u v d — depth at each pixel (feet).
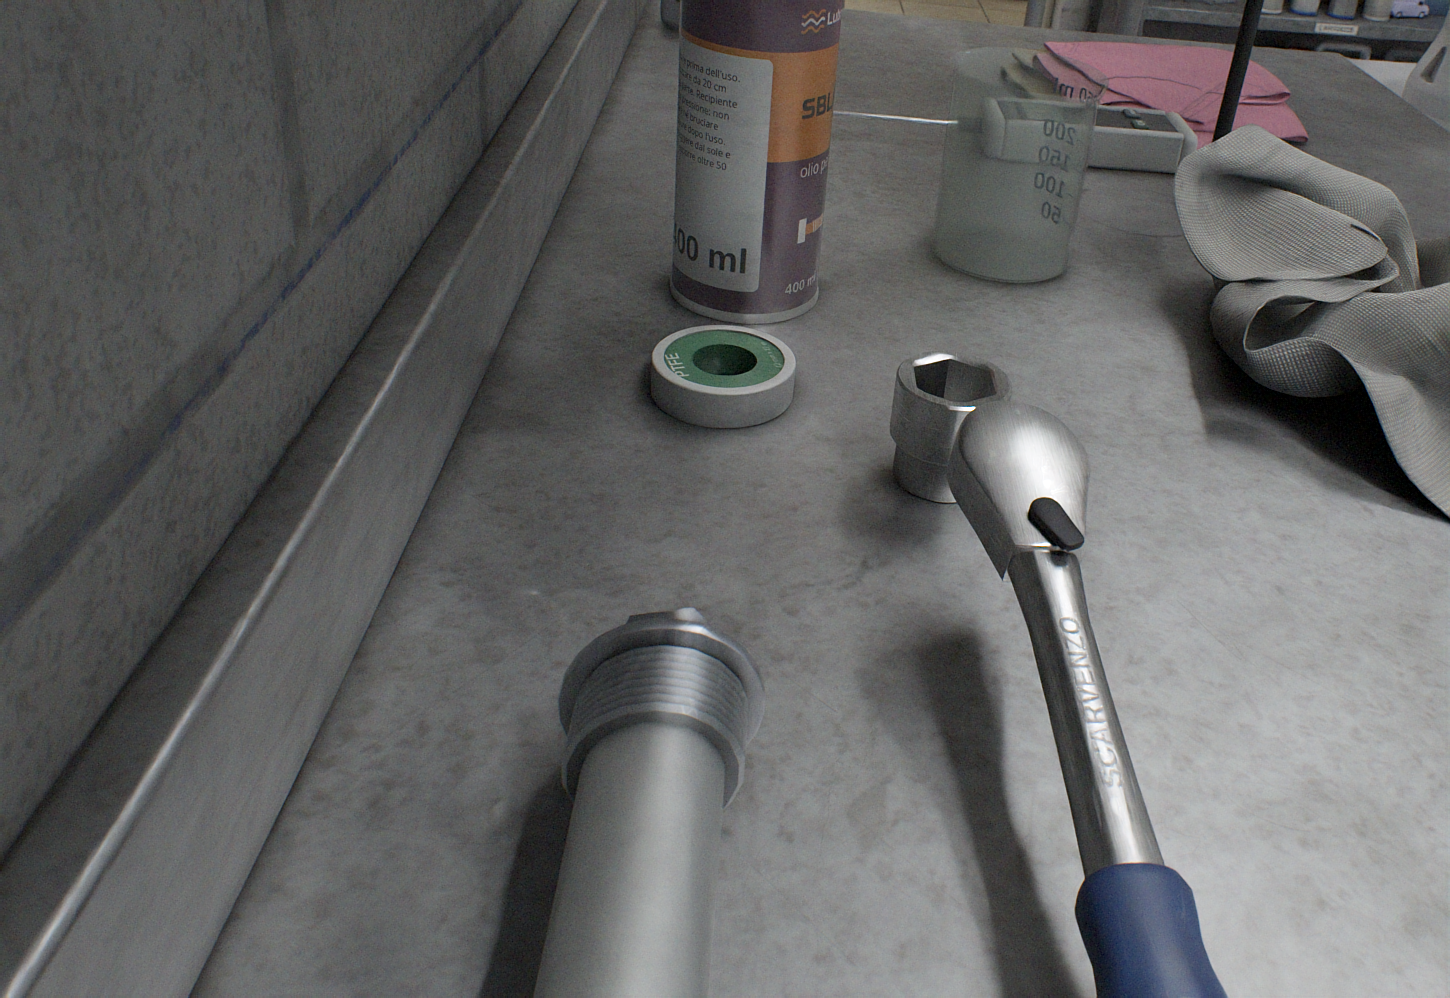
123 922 0.765
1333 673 1.276
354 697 1.108
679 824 0.874
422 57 1.409
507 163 1.685
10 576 0.713
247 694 0.904
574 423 1.512
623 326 1.737
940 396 1.508
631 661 0.979
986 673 1.213
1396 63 4.642
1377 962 0.996
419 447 1.292
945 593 1.310
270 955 0.906
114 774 0.782
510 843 0.995
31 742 0.752
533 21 2.032
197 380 0.908
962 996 0.925
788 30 1.611
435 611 1.208
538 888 0.964
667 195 2.166
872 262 2.019
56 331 0.733
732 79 1.633
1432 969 0.999
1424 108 4.080
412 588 1.233
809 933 0.954
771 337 1.654
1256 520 1.497
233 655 0.876
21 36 0.687
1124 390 1.739
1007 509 1.142
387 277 1.328
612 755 0.921
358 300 1.240
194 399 0.906
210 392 0.930
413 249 1.418
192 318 0.893
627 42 2.871
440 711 1.102
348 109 1.178
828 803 1.057
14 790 0.742
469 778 1.044
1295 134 2.819
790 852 1.012
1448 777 1.174
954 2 16.828
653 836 0.858
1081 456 1.219
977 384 1.485
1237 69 2.289
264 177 0.997
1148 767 1.134
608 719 0.937
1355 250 1.797
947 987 0.930
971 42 3.319
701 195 1.719
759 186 1.696
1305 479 1.590
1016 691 1.196
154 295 0.838
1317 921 1.020
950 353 1.493
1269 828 1.093
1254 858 1.064
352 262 1.215
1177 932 0.858
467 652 1.165
